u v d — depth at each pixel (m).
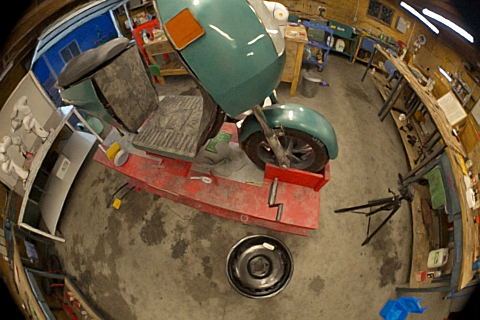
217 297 0.942
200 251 1.141
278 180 0.874
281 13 0.726
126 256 1.086
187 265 1.079
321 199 1.304
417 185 1.037
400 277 0.757
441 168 0.617
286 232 1.166
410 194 0.572
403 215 1.087
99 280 0.905
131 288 0.926
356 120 1.791
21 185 0.573
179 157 0.662
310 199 0.816
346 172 1.418
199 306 0.896
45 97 1.003
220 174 0.913
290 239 1.155
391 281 0.772
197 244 1.171
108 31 2.843
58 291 0.596
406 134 1.320
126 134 1.169
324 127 0.516
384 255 0.936
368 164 1.443
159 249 1.142
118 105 0.574
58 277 0.573
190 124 0.730
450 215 0.412
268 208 0.809
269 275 0.887
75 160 1.442
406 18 1.193
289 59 1.584
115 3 1.381
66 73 0.391
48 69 1.475
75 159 1.452
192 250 1.145
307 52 1.704
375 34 2.160
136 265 1.051
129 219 1.278
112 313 0.730
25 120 0.458
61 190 1.205
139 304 0.851
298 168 0.786
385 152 1.508
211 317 0.846
